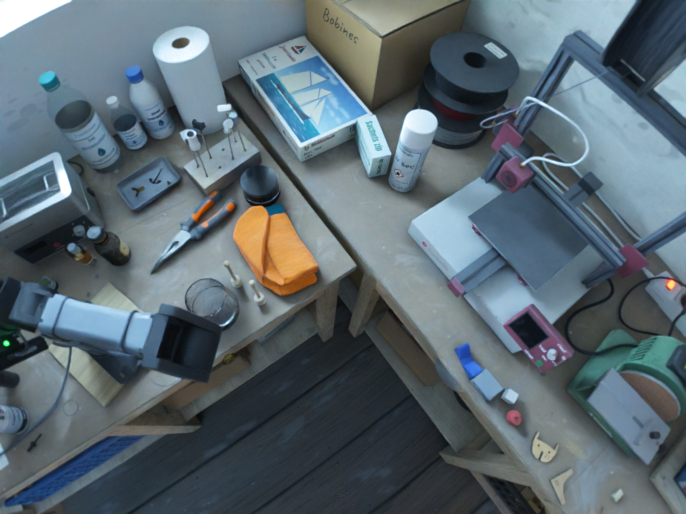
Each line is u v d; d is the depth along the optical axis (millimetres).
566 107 875
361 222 865
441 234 788
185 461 1354
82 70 774
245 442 1389
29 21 628
